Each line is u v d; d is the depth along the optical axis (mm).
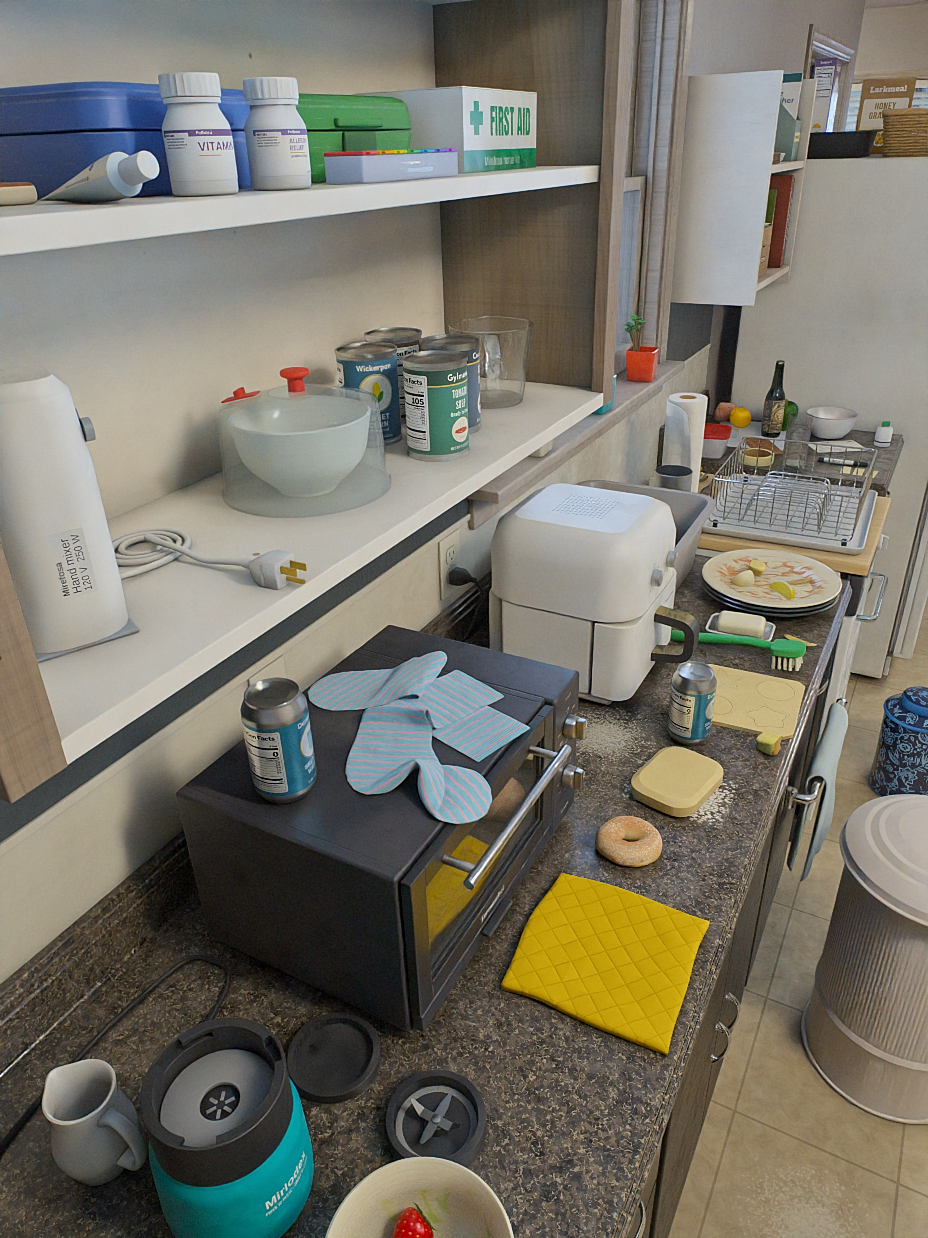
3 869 876
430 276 1316
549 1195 784
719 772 1262
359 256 1156
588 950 1011
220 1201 697
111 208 529
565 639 1426
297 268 1056
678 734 1348
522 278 1286
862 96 2915
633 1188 796
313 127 817
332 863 843
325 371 1144
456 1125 821
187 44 852
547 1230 759
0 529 603
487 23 1158
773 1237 1576
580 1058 900
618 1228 767
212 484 973
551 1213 771
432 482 957
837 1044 1783
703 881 1110
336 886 857
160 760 1040
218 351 972
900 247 2546
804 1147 1715
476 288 1327
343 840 856
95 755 950
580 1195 783
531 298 1292
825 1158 1695
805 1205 1622
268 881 914
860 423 2803
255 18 919
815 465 2500
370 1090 876
